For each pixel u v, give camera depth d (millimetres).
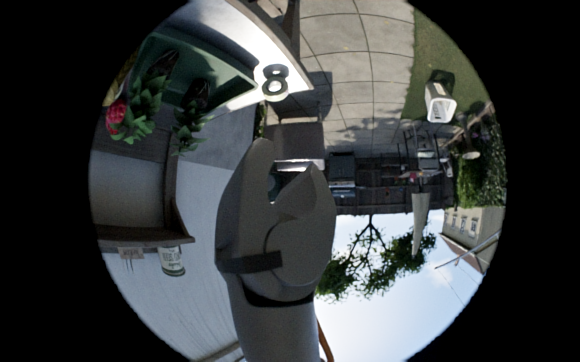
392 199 4320
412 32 383
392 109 1773
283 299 81
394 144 3210
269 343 54
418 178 4014
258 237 84
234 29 134
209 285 648
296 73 282
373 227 7450
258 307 72
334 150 4086
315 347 60
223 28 122
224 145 873
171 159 498
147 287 253
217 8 66
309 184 147
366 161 4718
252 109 1105
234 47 181
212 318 550
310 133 1811
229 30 132
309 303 86
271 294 69
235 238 81
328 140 3340
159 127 419
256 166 112
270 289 70
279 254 85
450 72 523
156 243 291
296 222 105
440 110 1173
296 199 156
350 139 3217
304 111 2143
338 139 3250
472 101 602
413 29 340
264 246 86
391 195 4343
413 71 886
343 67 1162
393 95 1444
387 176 4071
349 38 760
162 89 142
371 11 367
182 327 294
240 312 71
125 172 291
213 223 777
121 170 267
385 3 214
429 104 1093
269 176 3916
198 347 261
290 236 97
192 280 552
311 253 99
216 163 820
